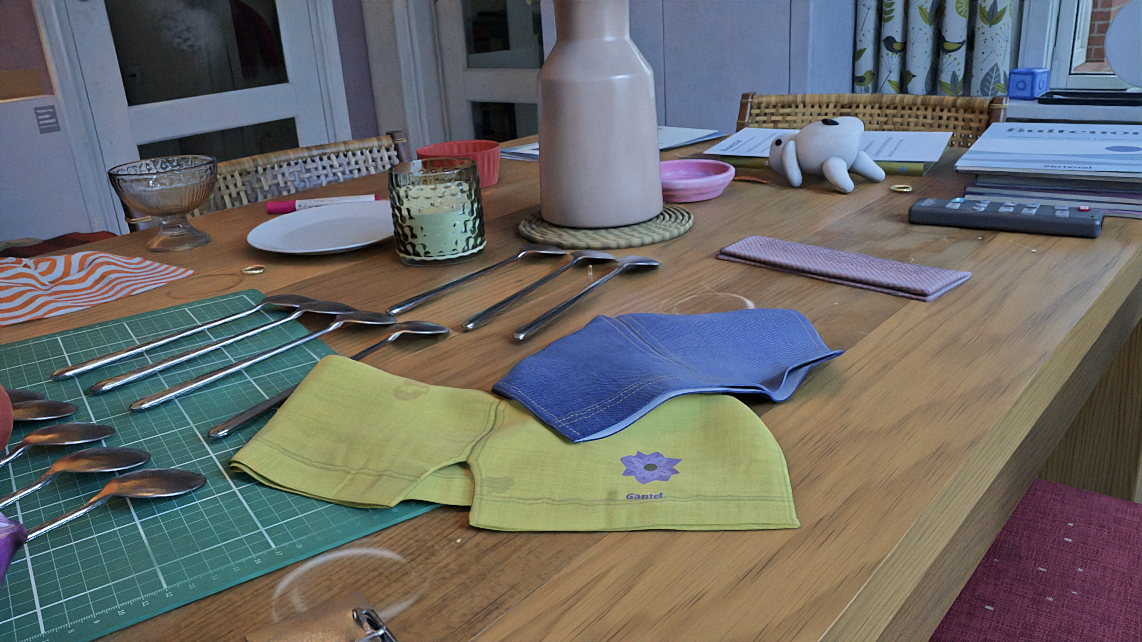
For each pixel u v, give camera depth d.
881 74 2.316
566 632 0.379
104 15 2.847
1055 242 0.837
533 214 1.028
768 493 0.464
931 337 0.647
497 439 0.510
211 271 0.917
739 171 1.212
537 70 3.337
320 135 3.562
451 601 0.402
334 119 3.585
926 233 0.889
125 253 1.005
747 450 0.496
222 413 0.593
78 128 2.827
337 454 0.515
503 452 0.501
